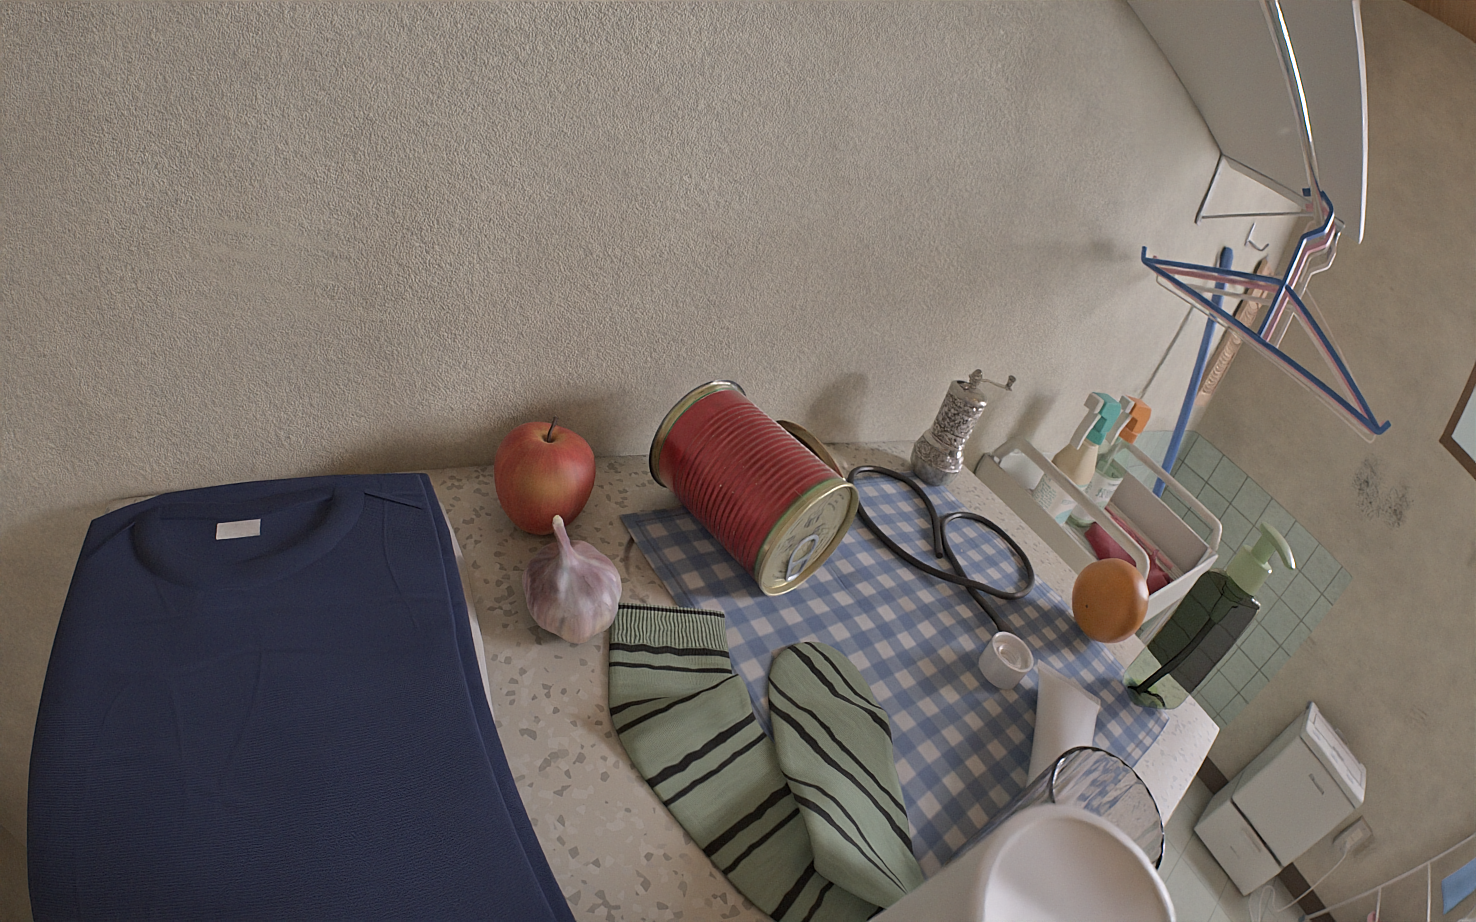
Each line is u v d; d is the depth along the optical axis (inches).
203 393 9.82
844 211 16.77
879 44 13.61
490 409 14.84
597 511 15.64
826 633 14.55
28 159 3.81
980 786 11.97
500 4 8.95
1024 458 32.47
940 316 21.95
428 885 5.94
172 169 6.79
